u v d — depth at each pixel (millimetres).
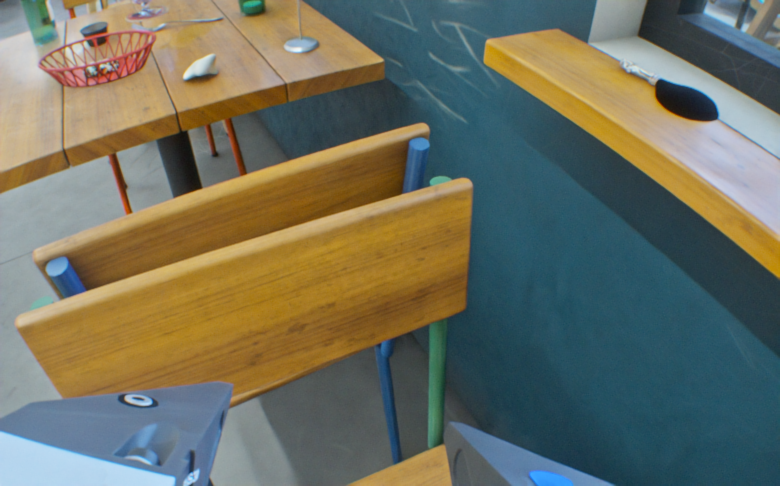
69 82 817
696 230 505
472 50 740
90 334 354
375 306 467
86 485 58
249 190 442
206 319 394
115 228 398
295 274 409
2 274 1511
